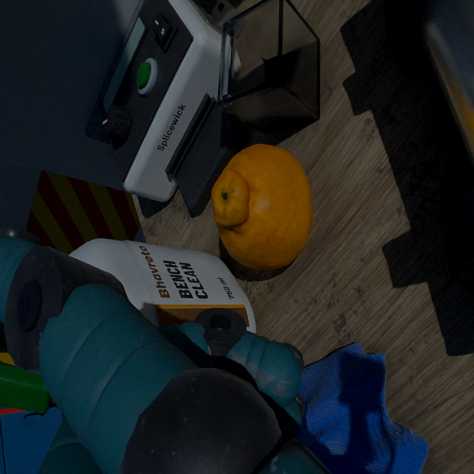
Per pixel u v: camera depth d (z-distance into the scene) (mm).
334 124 236
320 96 246
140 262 219
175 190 361
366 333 208
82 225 806
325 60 245
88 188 753
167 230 365
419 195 192
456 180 177
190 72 274
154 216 385
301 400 93
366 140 219
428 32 145
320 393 191
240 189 194
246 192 196
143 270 215
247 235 204
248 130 294
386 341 198
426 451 165
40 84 370
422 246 189
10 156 403
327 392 188
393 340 195
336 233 229
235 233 206
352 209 222
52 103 393
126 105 326
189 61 269
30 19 321
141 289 201
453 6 128
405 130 200
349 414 187
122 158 320
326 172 238
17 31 321
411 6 143
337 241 228
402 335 192
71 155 454
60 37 350
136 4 372
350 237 222
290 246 213
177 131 304
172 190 350
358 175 221
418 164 194
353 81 228
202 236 324
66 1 329
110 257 203
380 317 203
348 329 217
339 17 239
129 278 201
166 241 364
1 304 55
